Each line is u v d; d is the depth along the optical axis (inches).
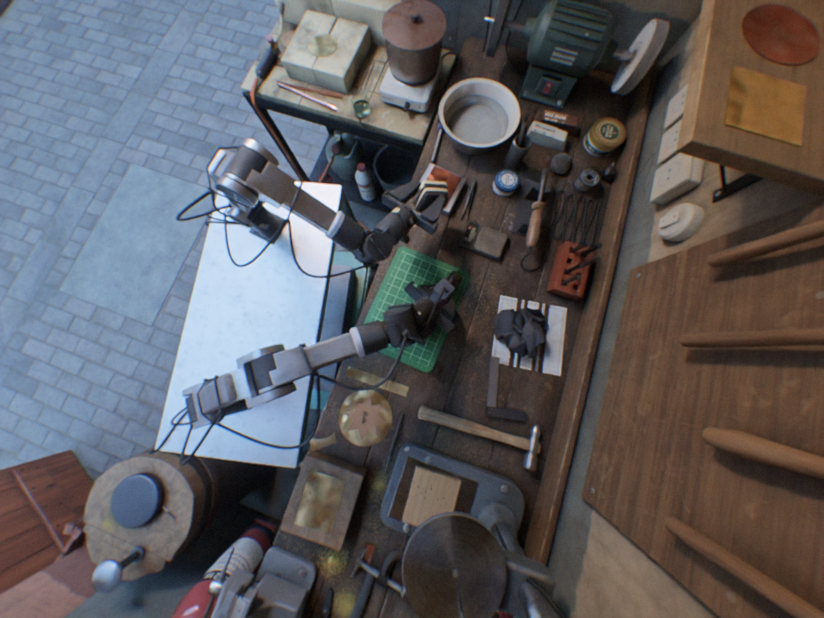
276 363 18.20
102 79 76.26
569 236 30.62
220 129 72.84
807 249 12.48
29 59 77.93
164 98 74.81
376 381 28.01
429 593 16.77
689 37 27.65
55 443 59.10
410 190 25.37
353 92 37.12
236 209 25.42
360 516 25.86
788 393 11.54
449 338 28.75
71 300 64.87
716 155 12.51
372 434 27.11
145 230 67.79
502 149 32.66
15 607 29.58
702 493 13.38
